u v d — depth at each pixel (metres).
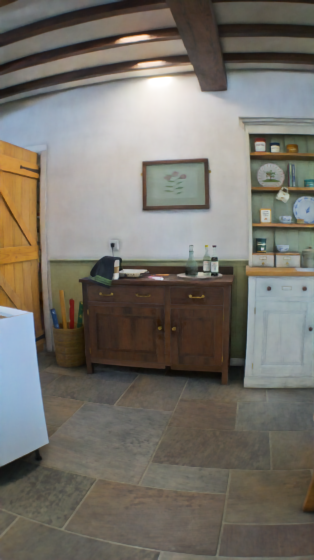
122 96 3.187
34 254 3.415
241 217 3.060
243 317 3.122
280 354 2.602
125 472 1.631
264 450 1.781
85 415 2.255
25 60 2.488
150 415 2.276
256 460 1.691
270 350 2.616
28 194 3.301
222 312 2.707
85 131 3.300
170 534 1.172
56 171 3.402
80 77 2.899
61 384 2.763
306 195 2.871
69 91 3.300
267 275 2.548
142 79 3.129
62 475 1.568
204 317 2.743
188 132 3.089
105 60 2.738
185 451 1.830
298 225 2.735
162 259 3.217
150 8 1.844
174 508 1.345
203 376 2.950
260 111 2.927
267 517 1.229
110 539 1.134
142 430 2.076
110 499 1.404
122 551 1.067
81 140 3.317
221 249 3.124
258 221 2.985
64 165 3.378
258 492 1.416
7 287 2.958
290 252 2.923
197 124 3.064
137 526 1.223
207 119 3.039
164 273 3.203
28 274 3.342
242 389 2.645
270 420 2.121
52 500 1.359
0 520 1.159
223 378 2.750
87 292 2.941
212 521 1.243
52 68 2.792
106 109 3.234
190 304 2.756
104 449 1.847
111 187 3.292
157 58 2.728
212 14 1.759
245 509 1.303
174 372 3.060
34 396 1.651
